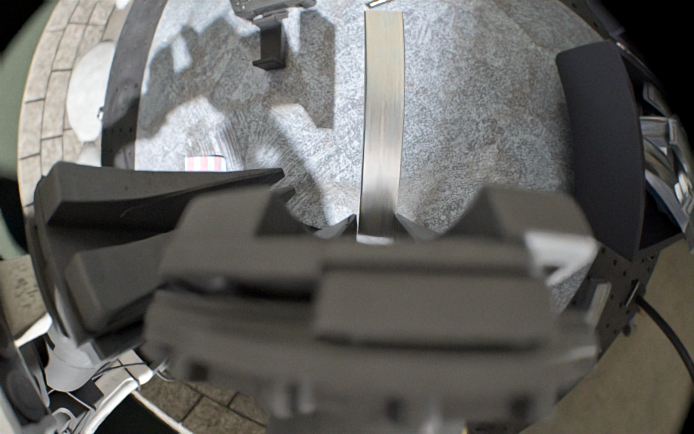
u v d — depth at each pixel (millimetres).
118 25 755
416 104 207
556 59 85
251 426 1291
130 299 51
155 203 76
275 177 127
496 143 197
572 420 723
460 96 186
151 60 240
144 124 306
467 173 224
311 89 229
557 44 87
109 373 249
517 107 166
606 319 213
